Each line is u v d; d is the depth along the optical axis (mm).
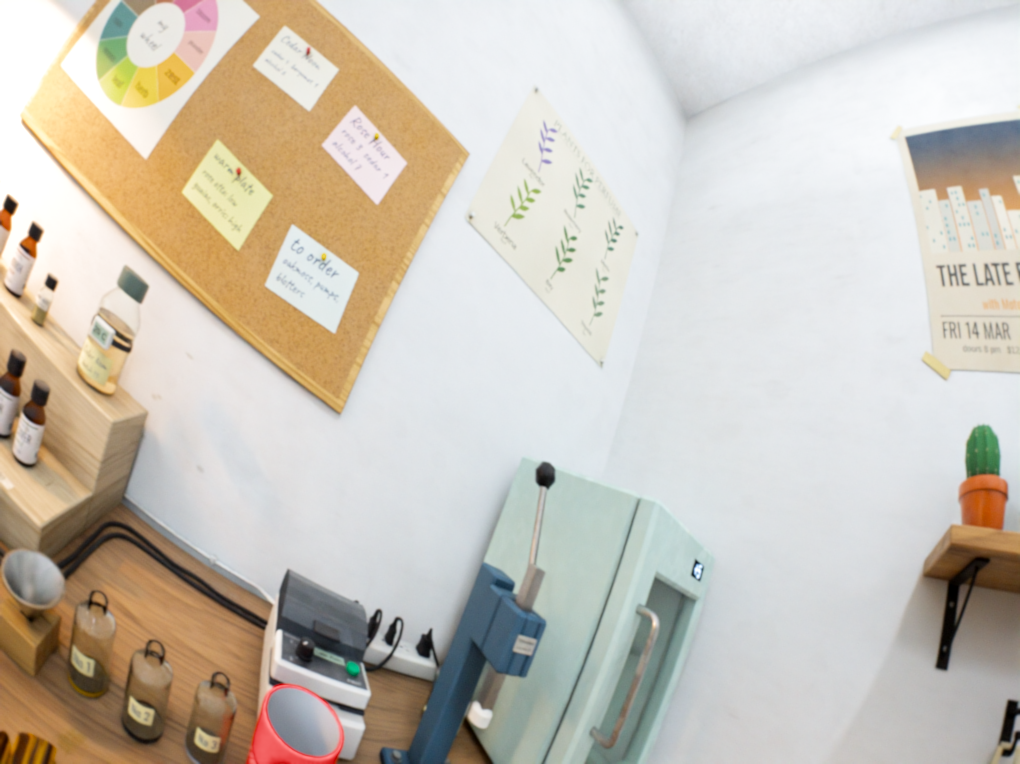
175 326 401
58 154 232
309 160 506
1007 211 206
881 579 328
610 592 434
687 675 535
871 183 528
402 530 628
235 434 462
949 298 325
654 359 954
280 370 505
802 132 754
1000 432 201
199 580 367
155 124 341
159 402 386
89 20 219
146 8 289
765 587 494
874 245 498
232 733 226
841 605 370
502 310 748
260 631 394
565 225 846
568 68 863
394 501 620
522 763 390
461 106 681
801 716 345
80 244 286
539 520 450
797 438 548
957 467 263
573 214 862
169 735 166
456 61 669
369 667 498
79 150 259
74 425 226
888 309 444
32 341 183
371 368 595
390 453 616
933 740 157
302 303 513
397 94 588
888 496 362
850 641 334
